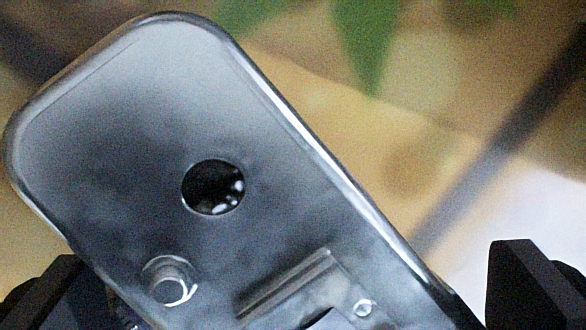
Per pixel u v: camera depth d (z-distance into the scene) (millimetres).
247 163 95
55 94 89
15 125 89
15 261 167
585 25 181
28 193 91
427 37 174
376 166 179
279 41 167
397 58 173
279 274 100
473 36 176
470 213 187
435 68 176
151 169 93
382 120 176
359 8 169
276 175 96
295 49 168
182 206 95
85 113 90
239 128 94
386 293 104
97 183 92
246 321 98
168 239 96
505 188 187
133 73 90
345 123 175
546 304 97
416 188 182
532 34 178
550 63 181
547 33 179
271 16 166
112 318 133
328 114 173
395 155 179
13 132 89
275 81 169
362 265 102
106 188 93
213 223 96
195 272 97
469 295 192
